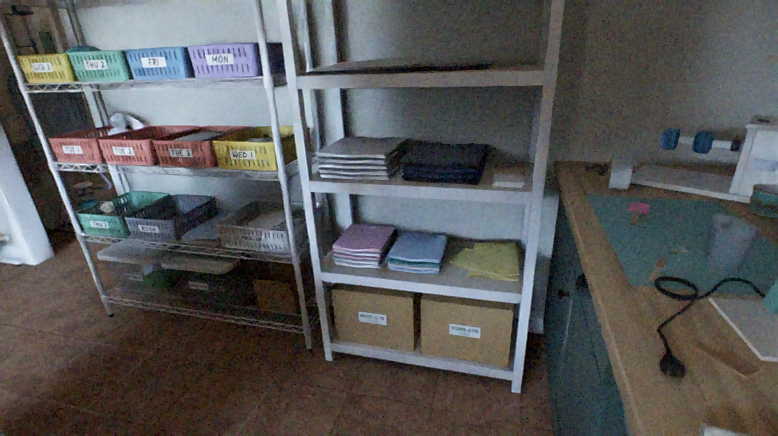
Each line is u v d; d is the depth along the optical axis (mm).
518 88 1531
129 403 1613
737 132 1400
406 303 1593
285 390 1650
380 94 1679
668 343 602
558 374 1313
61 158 1802
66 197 1886
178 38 1819
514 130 1595
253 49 1372
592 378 863
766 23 1264
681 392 517
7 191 2567
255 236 1679
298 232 1712
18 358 1882
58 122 3127
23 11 2888
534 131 1526
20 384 1727
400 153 1579
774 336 596
